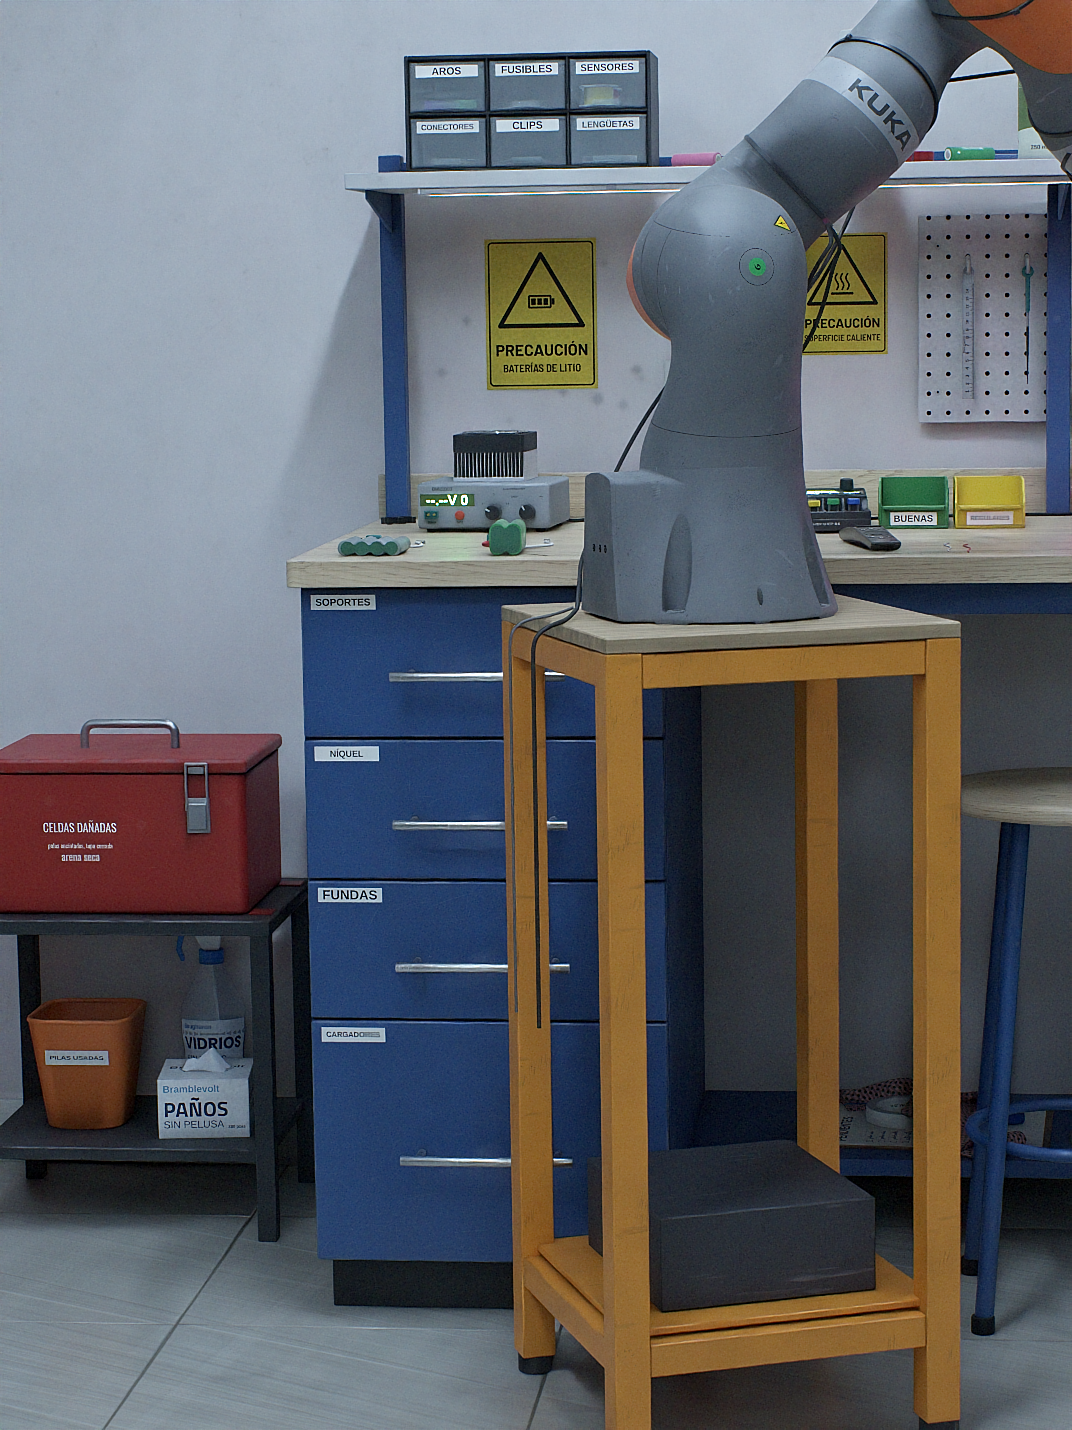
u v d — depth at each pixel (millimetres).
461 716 3744
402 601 3734
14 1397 3606
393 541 3763
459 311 4376
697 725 4301
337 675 3753
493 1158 3765
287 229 4387
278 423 4423
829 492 4123
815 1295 3426
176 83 4378
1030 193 4274
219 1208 4340
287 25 4352
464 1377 3647
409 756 3756
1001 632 4352
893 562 3638
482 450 4142
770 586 3334
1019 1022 4418
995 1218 3755
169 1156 4193
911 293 4307
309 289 4395
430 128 4106
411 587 3736
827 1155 3715
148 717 4496
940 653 3310
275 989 4527
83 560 4477
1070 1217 4233
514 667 3541
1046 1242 4124
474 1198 3816
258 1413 3540
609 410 4371
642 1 4297
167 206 4401
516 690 3545
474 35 4327
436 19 4329
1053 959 4401
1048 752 4366
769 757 4408
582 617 3422
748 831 4425
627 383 4364
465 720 3744
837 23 4273
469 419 4394
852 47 3382
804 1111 3714
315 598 3744
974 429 4321
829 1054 3701
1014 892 3732
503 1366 3682
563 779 3740
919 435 4330
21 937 4456
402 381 4327
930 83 3376
